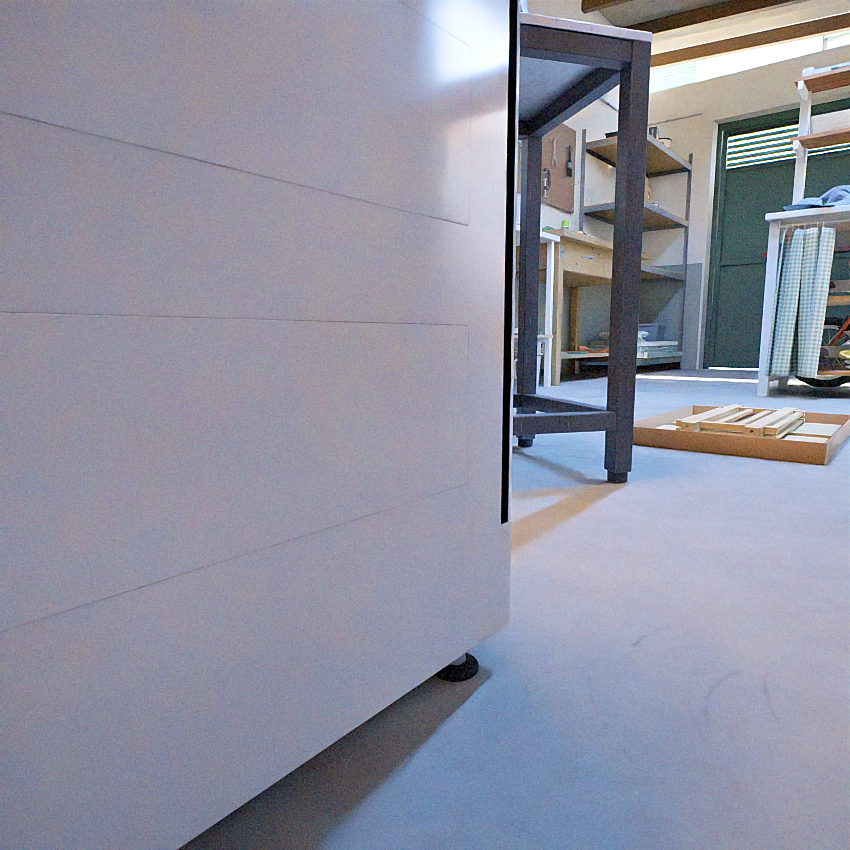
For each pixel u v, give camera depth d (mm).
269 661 337
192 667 300
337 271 350
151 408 271
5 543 232
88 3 238
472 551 486
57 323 239
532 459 1445
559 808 371
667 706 474
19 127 225
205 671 306
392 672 421
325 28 327
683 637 583
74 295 244
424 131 396
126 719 276
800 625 607
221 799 320
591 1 4605
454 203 427
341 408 360
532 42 1038
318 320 343
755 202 5360
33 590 241
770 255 2899
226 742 319
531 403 1536
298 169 322
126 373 261
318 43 324
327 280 345
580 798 379
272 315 318
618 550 823
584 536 882
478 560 494
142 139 258
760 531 903
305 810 370
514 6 465
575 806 373
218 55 281
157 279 270
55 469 243
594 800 378
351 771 403
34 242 232
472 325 459
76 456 249
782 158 5184
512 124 477
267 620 333
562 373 4947
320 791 385
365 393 375
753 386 3630
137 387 266
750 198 5380
